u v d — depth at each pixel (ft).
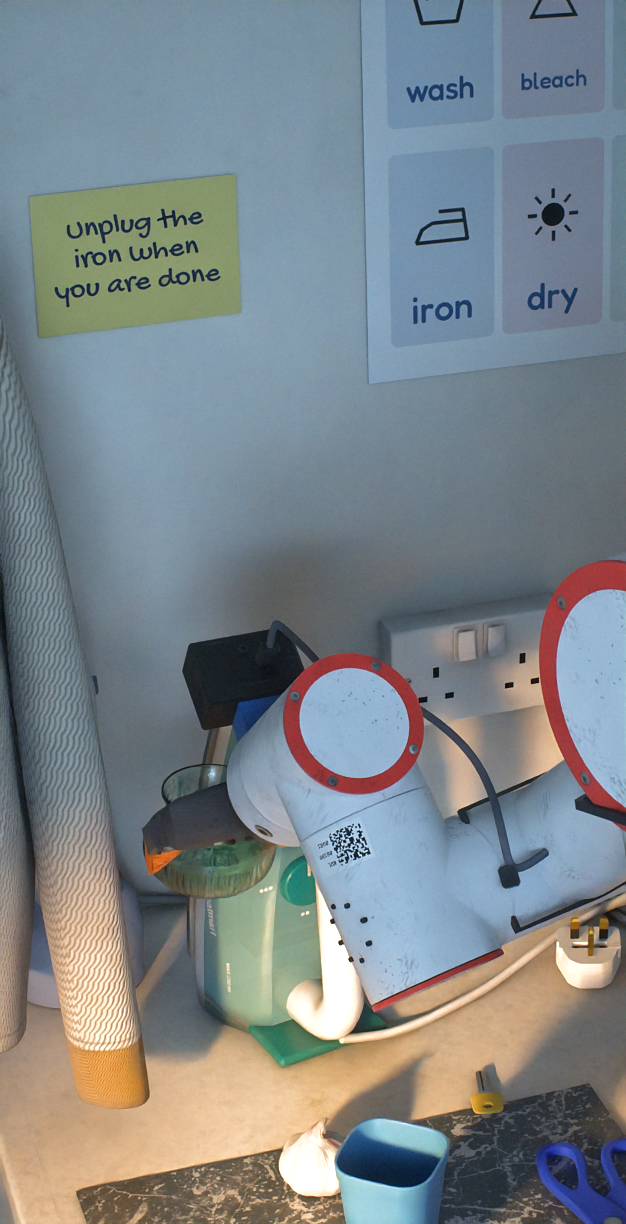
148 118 5.202
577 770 3.046
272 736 4.119
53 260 5.268
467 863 4.089
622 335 5.786
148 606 5.699
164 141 5.236
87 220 5.253
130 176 5.245
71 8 5.045
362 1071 5.347
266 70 5.239
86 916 4.846
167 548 5.651
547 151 5.523
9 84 5.073
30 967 5.564
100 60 5.113
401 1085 5.292
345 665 4.108
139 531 5.611
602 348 5.784
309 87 5.286
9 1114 5.219
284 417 5.605
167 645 5.758
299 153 5.345
